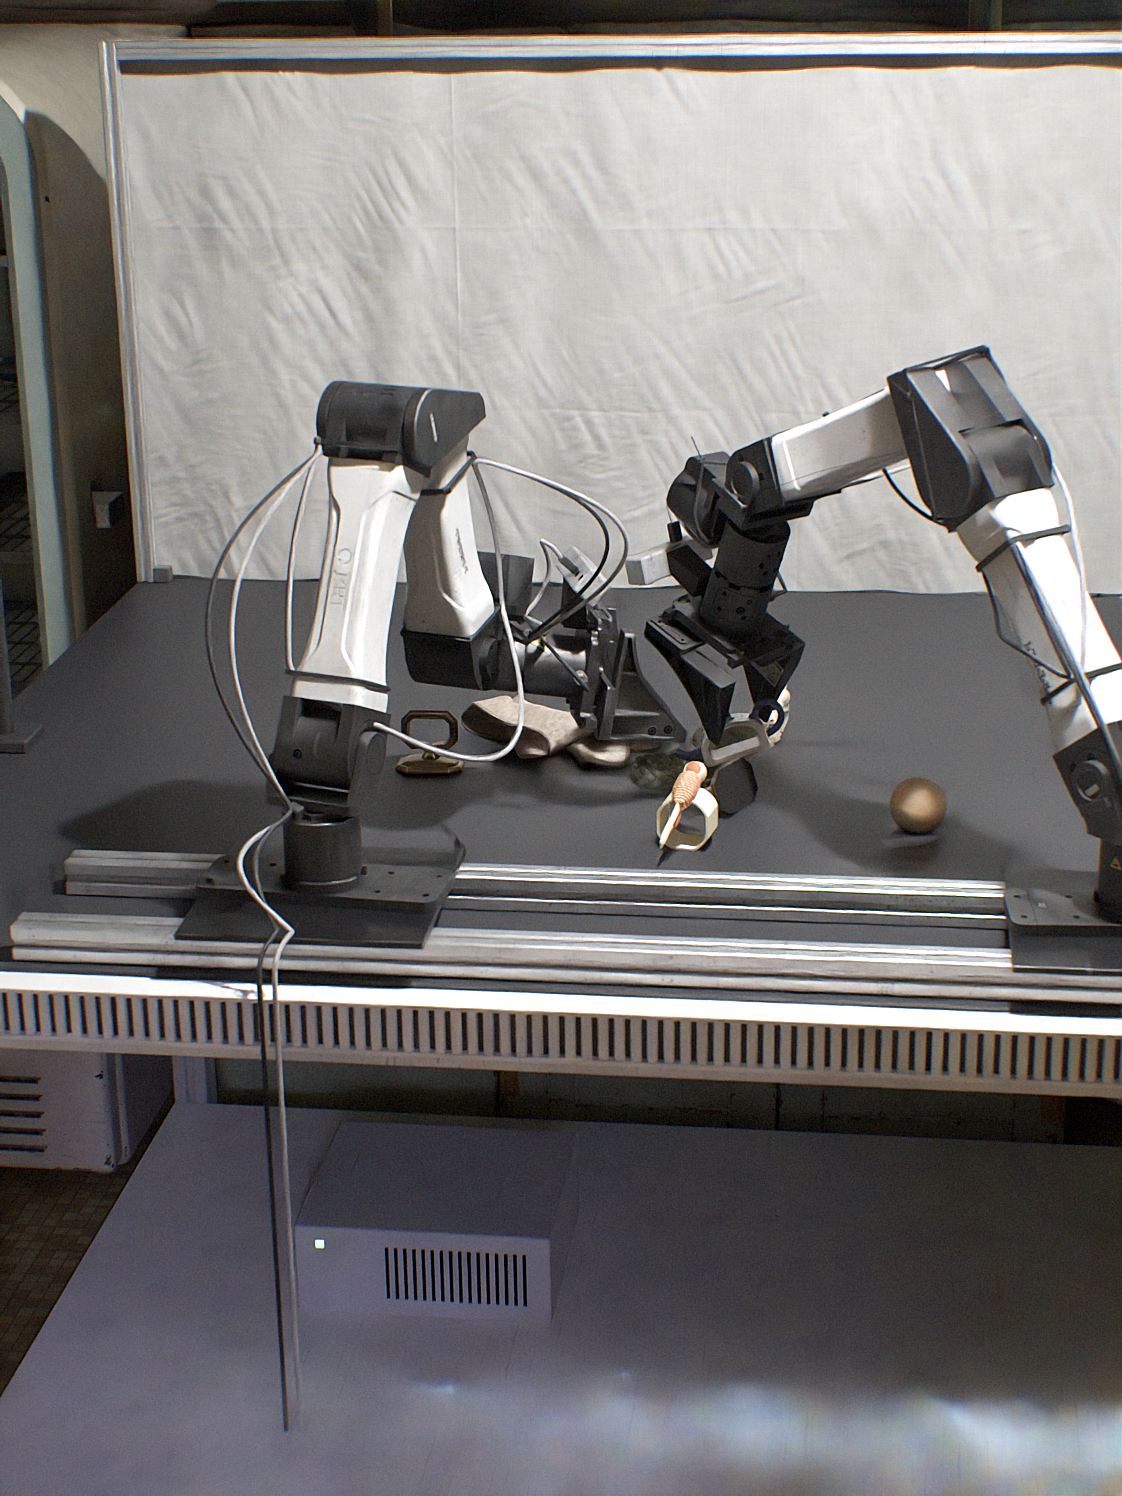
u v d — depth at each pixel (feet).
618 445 9.719
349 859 6.639
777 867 7.152
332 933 6.466
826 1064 6.279
